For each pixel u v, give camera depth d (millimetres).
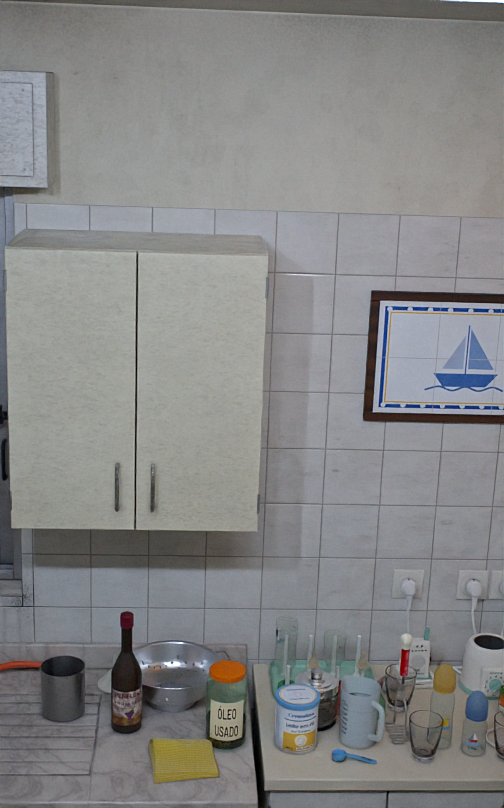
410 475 2969
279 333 2846
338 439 2930
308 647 2999
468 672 2955
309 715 2648
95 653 3043
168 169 2717
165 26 2626
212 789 2559
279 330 2842
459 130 2727
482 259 2818
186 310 2488
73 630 3042
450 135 2730
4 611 3016
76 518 2610
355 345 2863
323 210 2764
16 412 2532
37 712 2841
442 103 2708
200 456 2584
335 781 2579
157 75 2656
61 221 2738
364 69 2676
